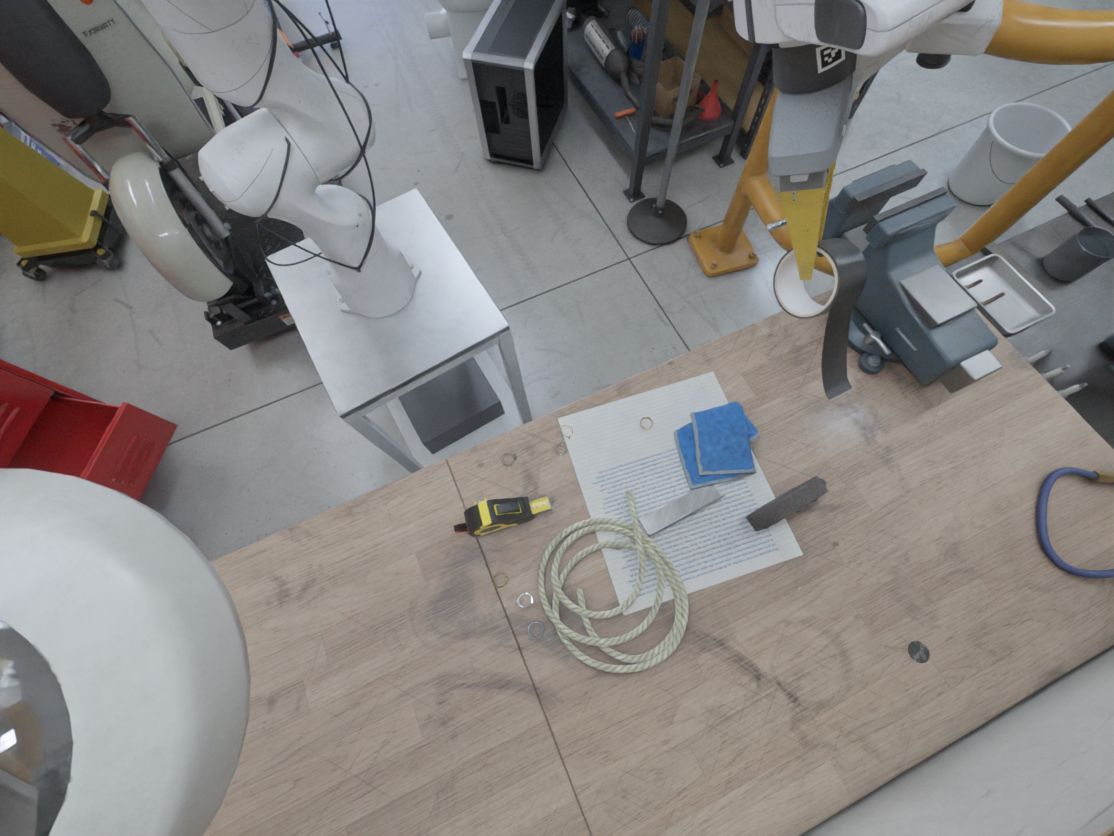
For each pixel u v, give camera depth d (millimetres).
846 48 220
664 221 1983
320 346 943
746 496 684
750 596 635
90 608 168
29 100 1266
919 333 679
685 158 2169
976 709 578
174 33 481
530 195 2119
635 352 1800
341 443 1706
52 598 166
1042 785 454
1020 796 454
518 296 1917
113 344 1903
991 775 496
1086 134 1094
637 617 630
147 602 174
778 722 580
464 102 2369
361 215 780
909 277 688
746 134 2083
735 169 2132
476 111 1968
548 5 1860
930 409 724
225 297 1582
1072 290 909
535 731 586
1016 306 899
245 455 1702
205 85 540
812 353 768
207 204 1509
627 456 713
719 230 1966
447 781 570
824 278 1894
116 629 169
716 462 691
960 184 1981
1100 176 2038
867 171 2098
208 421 1758
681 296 1888
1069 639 602
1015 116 1870
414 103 2380
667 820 548
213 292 1482
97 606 169
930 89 2279
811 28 229
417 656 622
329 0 2743
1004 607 618
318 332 956
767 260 1938
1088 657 594
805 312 413
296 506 1625
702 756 570
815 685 593
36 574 167
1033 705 569
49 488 183
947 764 543
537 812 556
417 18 2646
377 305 937
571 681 605
